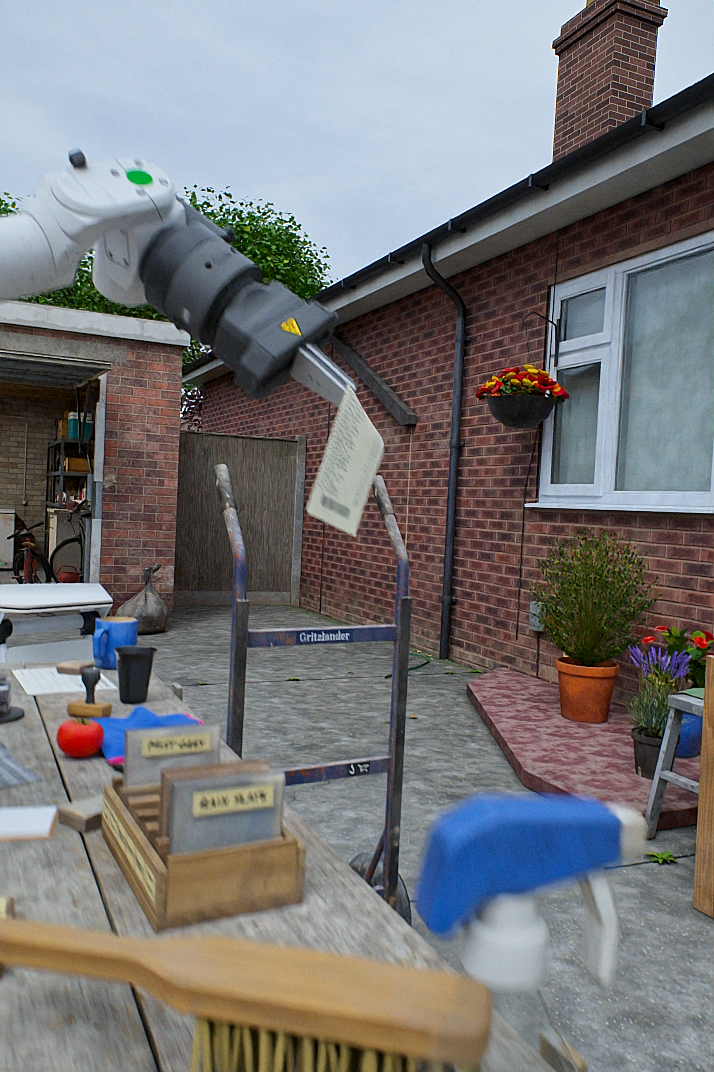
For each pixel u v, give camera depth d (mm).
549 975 2101
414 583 6998
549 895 2534
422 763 3767
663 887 2634
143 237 760
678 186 4527
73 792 981
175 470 7318
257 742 3970
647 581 4632
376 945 673
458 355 6319
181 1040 547
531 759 3666
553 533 5373
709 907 2457
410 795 3342
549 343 5519
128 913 706
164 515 7298
